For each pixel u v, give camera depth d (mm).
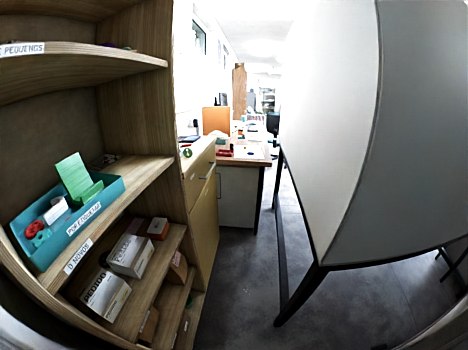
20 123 169
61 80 196
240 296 946
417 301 542
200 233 794
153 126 463
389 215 278
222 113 1525
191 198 652
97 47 152
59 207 203
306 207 567
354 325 621
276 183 1678
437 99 148
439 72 121
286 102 1106
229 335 693
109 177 303
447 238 284
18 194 178
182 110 1203
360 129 254
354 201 276
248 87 7406
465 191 195
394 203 264
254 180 1309
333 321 695
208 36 1767
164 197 579
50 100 252
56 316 191
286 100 1106
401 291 699
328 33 323
